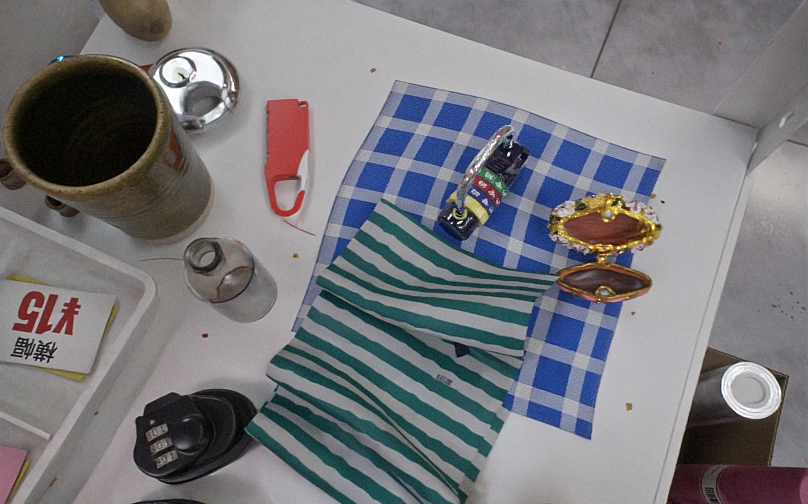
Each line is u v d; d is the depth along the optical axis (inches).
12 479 15.69
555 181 17.81
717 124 18.23
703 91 49.49
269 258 17.41
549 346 16.44
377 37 19.42
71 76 14.61
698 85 49.65
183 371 16.56
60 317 16.83
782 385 32.32
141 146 17.29
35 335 16.71
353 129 18.52
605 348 16.38
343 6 19.77
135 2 17.92
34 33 20.41
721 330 44.04
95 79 14.88
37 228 16.35
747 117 17.99
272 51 19.36
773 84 16.53
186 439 14.39
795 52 15.38
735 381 22.85
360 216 17.64
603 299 16.08
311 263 17.33
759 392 22.84
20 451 15.88
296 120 18.22
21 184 18.10
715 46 50.61
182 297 17.15
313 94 18.89
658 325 16.59
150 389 16.45
